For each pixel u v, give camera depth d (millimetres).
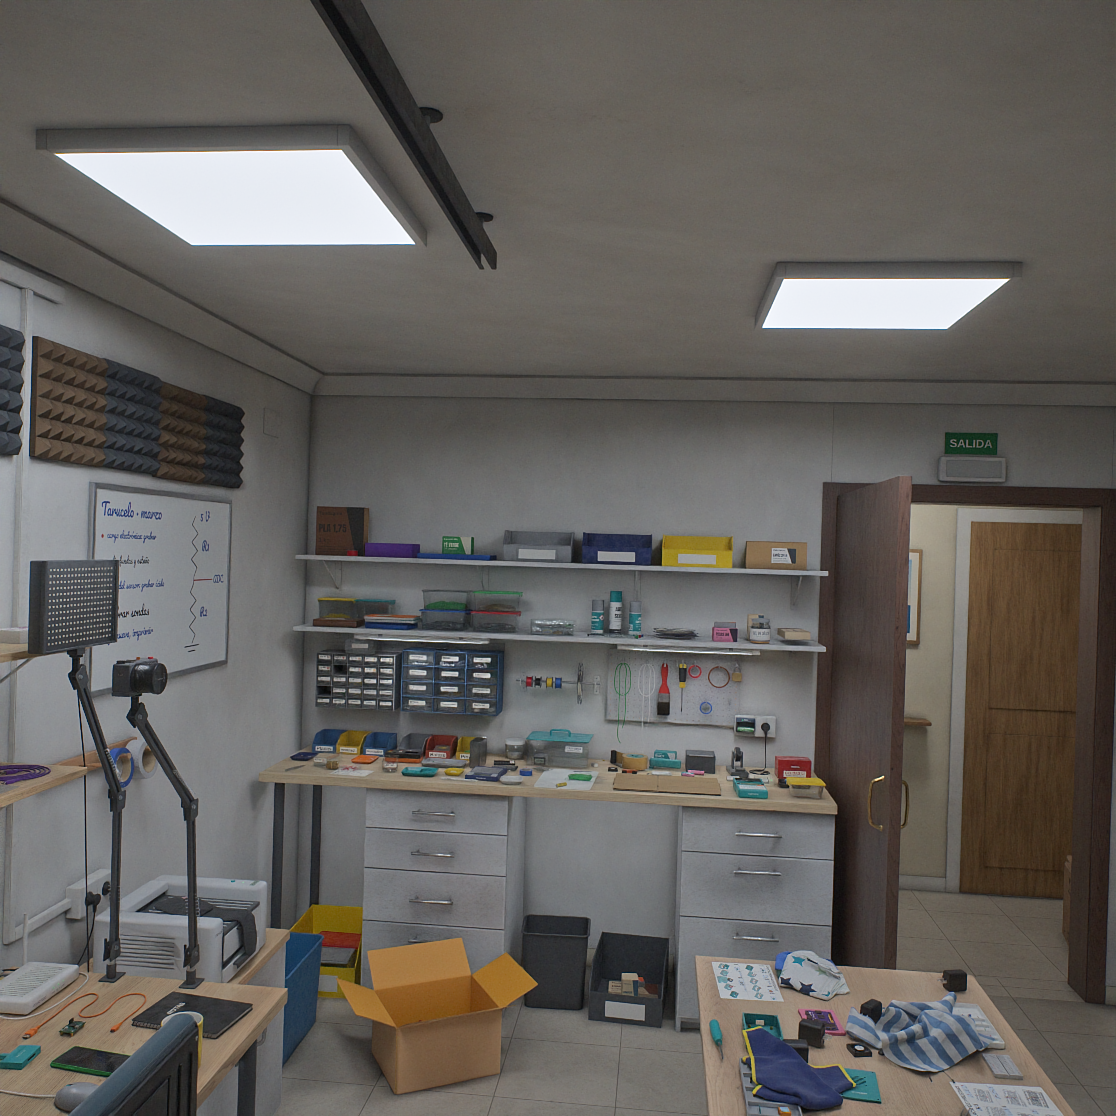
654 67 1549
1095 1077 3523
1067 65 1504
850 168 1924
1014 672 5406
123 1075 1556
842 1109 1902
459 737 4412
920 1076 2033
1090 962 4121
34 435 2495
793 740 4257
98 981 2375
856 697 3670
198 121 1800
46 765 2376
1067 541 5383
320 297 3053
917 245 2379
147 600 3084
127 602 2968
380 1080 3360
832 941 3998
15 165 2041
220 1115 2610
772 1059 2046
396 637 4158
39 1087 1912
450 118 1755
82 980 2379
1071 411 4136
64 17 1453
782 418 4262
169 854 3293
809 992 2391
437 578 4422
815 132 1767
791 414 4258
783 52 1491
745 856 3719
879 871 3216
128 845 3033
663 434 4316
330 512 4280
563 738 4181
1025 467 4156
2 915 2452
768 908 3710
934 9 1363
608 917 4342
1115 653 4110
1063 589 5379
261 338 3692
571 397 4346
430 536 4426
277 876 3933
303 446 4404
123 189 2059
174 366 3226
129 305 2917
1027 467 4155
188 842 2340
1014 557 5406
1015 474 4160
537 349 3739
